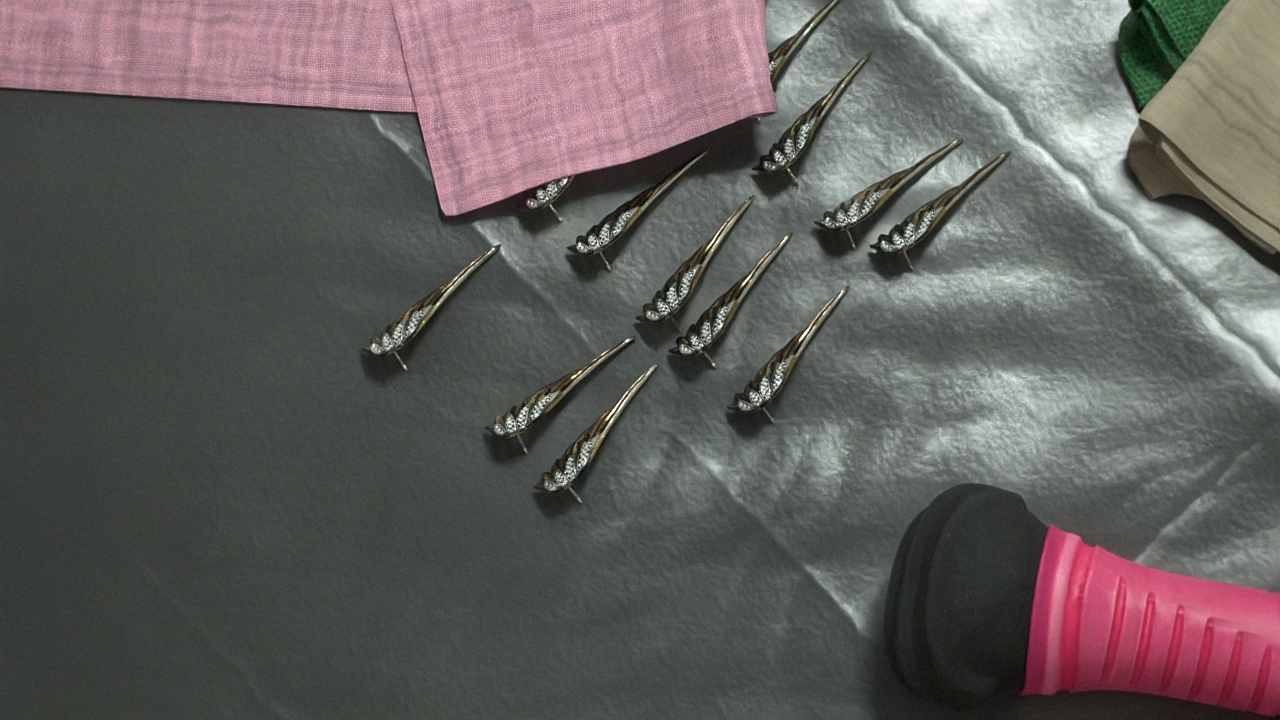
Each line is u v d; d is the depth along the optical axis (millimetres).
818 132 992
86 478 971
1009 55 996
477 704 951
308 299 982
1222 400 967
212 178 993
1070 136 988
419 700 951
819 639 953
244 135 996
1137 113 990
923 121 991
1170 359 971
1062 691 947
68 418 975
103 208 992
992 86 993
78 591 962
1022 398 969
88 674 956
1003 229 982
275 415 974
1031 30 998
